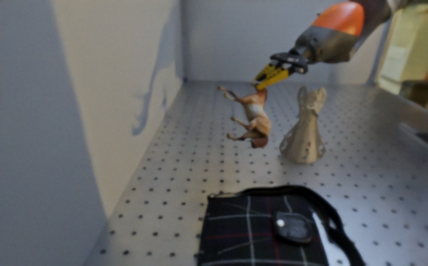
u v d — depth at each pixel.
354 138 1.011
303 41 0.718
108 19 0.586
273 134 1.033
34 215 0.369
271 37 1.595
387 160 0.870
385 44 1.562
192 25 1.581
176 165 0.827
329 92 1.540
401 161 0.865
